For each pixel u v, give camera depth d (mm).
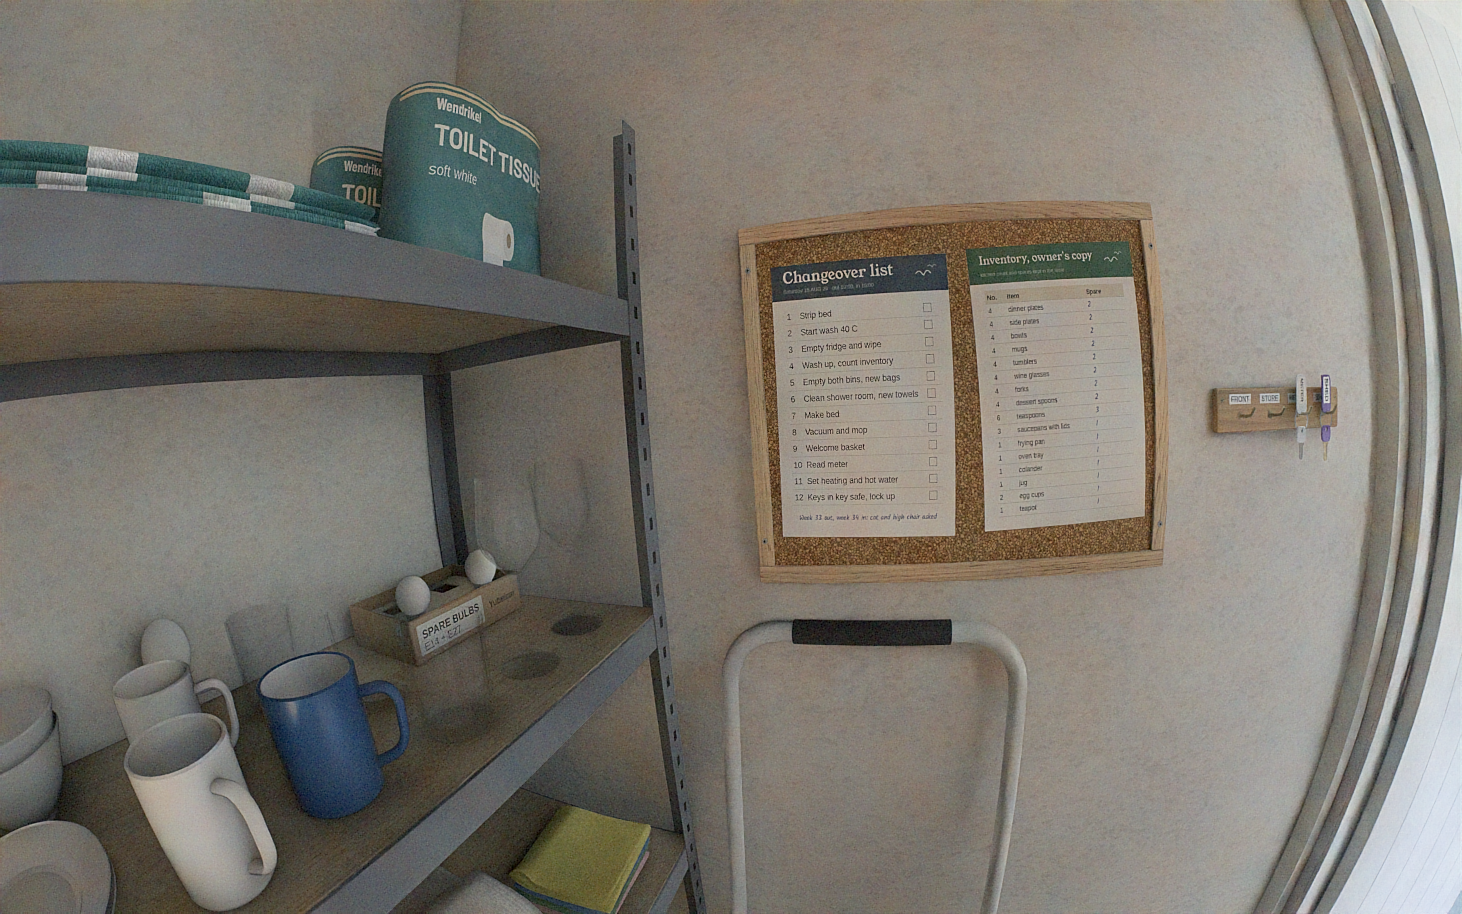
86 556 217
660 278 663
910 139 557
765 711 683
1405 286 298
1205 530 494
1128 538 518
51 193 60
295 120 453
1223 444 478
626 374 655
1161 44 436
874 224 565
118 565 256
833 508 616
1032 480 547
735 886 643
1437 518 323
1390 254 309
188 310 247
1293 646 450
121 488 268
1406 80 195
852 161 579
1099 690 550
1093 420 519
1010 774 546
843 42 563
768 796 697
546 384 729
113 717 213
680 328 662
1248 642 477
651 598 640
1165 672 520
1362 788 330
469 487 794
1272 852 452
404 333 547
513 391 748
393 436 671
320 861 206
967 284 548
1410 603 301
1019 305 532
